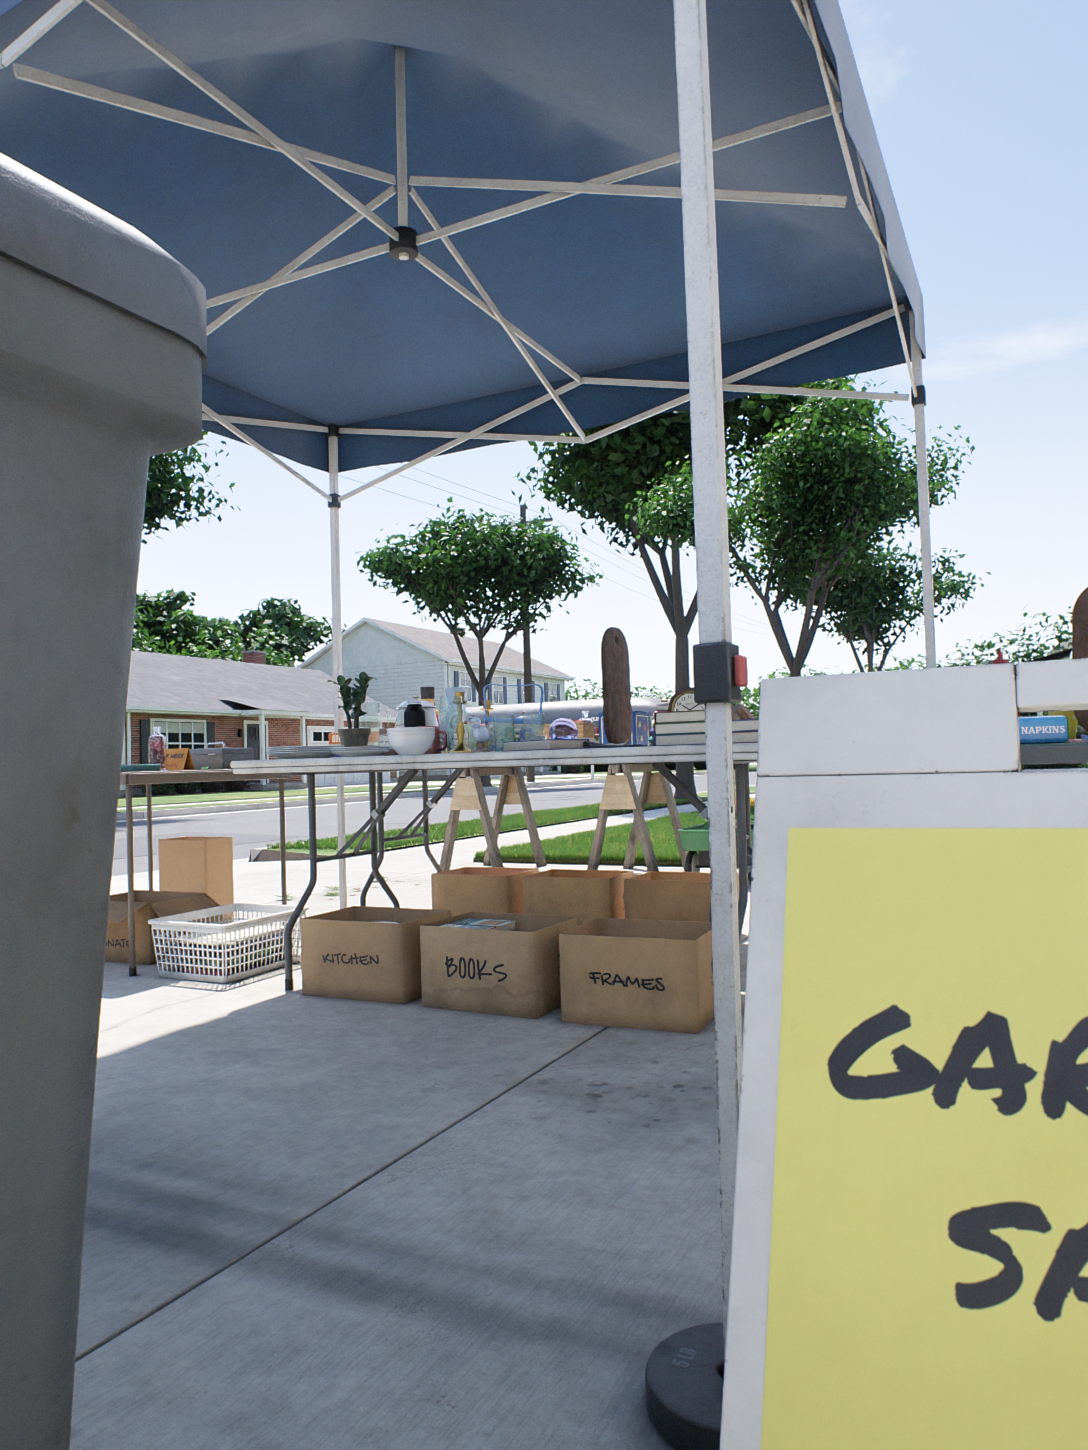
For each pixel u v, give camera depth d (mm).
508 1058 2383
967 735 650
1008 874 611
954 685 664
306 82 2736
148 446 534
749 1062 645
